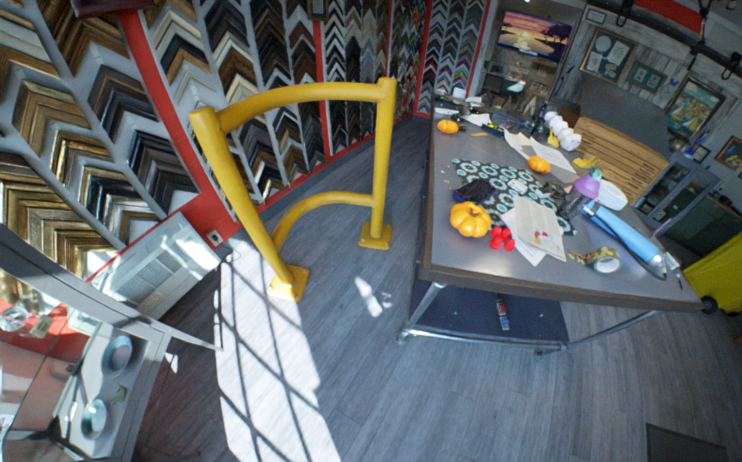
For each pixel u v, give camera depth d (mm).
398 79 2408
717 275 822
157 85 572
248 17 741
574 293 330
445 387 834
